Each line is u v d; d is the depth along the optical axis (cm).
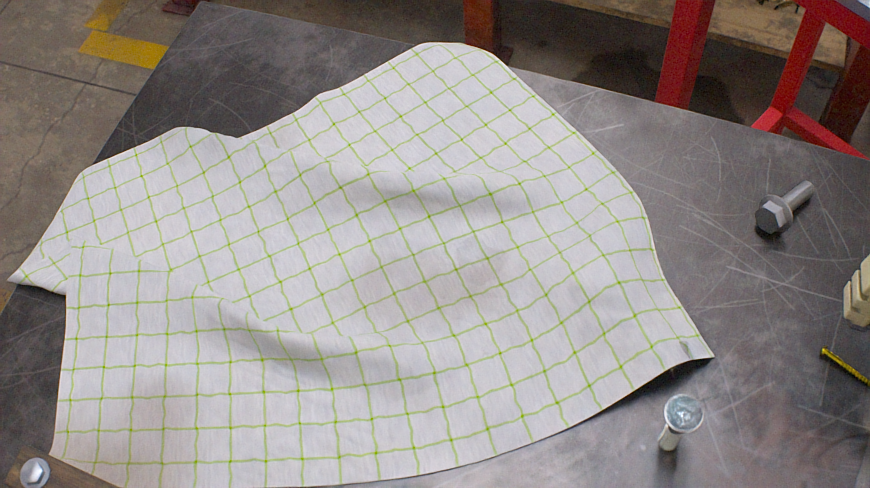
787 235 56.7
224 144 61.6
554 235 57.3
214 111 65.2
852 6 68.1
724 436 50.0
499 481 49.6
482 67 65.5
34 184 170.2
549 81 64.6
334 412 52.2
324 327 55.2
